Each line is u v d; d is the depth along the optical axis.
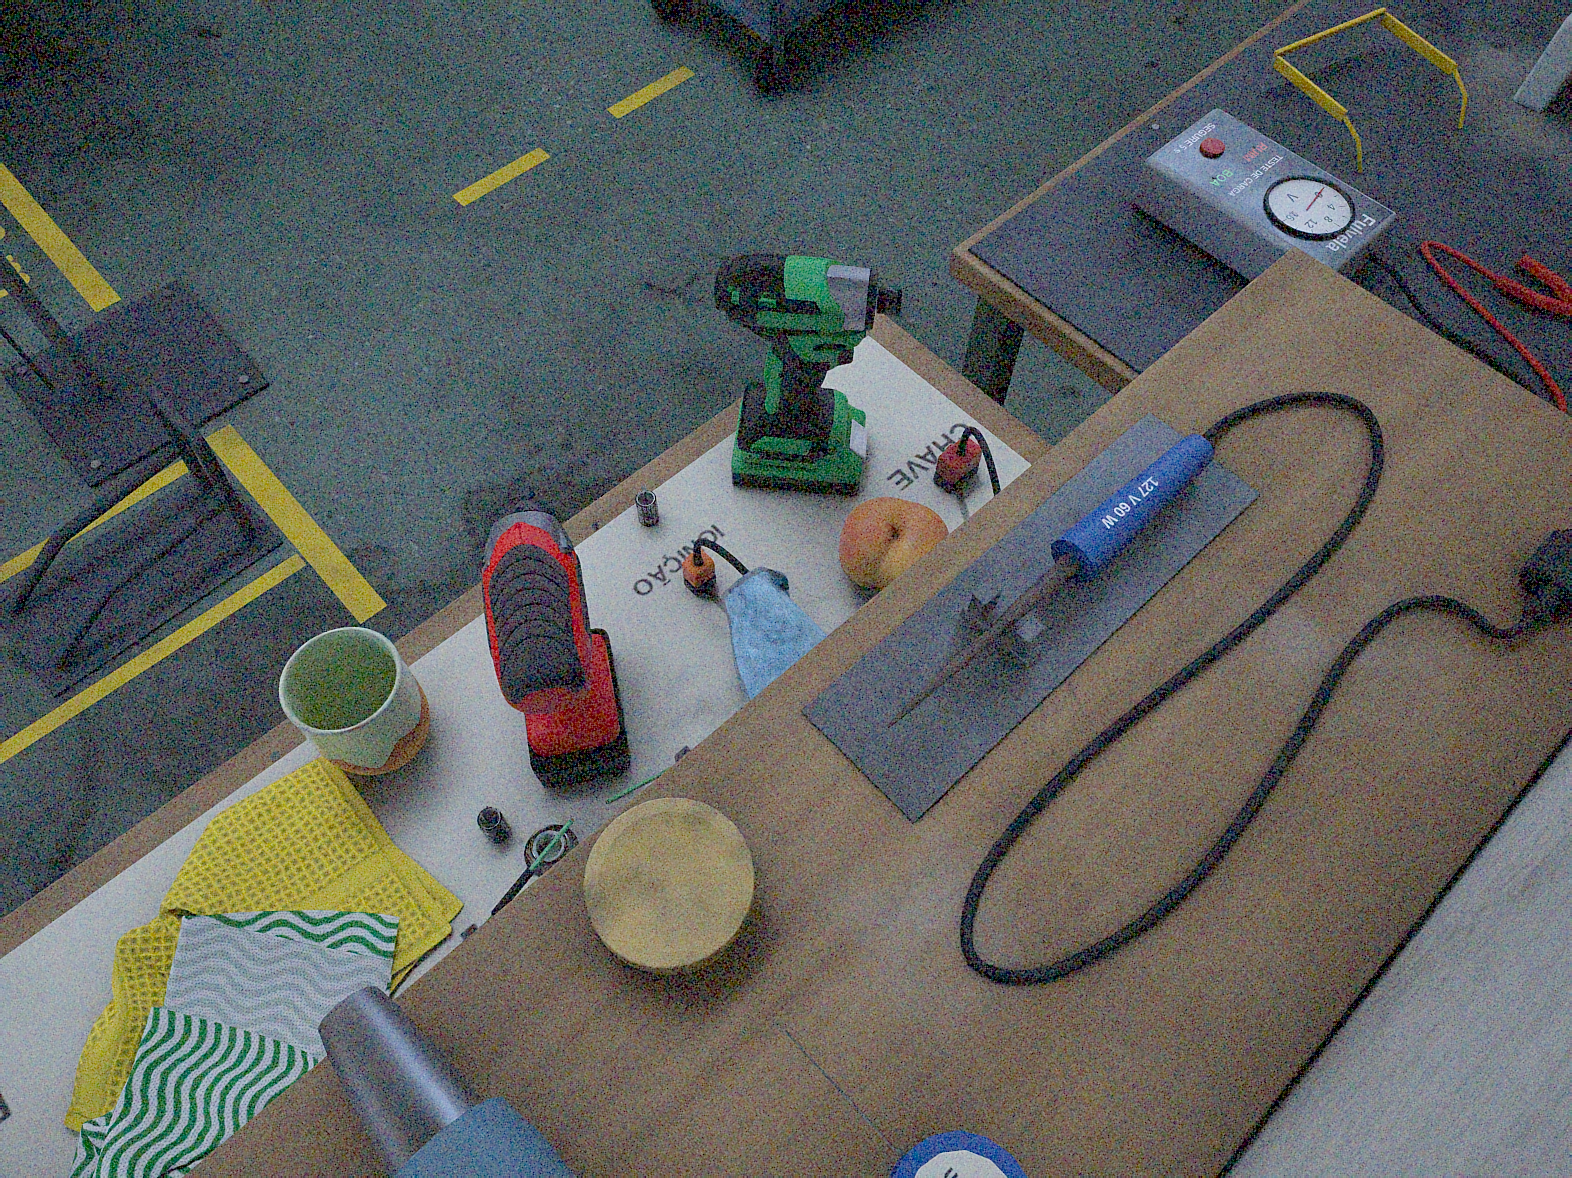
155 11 2.608
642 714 0.895
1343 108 1.104
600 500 1.002
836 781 0.493
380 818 0.852
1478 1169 0.264
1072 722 0.507
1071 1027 0.444
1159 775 0.496
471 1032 0.441
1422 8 1.255
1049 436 2.036
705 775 0.493
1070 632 0.528
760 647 0.860
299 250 2.244
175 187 2.327
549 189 2.339
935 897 0.468
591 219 2.297
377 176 2.351
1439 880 0.474
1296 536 0.558
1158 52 2.576
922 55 2.565
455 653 0.921
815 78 2.522
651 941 0.432
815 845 0.478
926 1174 0.391
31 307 1.842
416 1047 0.401
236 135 2.407
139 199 2.308
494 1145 0.375
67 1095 0.757
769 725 0.505
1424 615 0.537
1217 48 2.584
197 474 1.906
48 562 1.804
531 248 2.255
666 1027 0.442
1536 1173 0.242
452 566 1.889
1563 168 1.130
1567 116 1.169
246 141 2.398
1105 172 1.124
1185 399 0.600
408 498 1.955
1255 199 1.020
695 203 2.323
